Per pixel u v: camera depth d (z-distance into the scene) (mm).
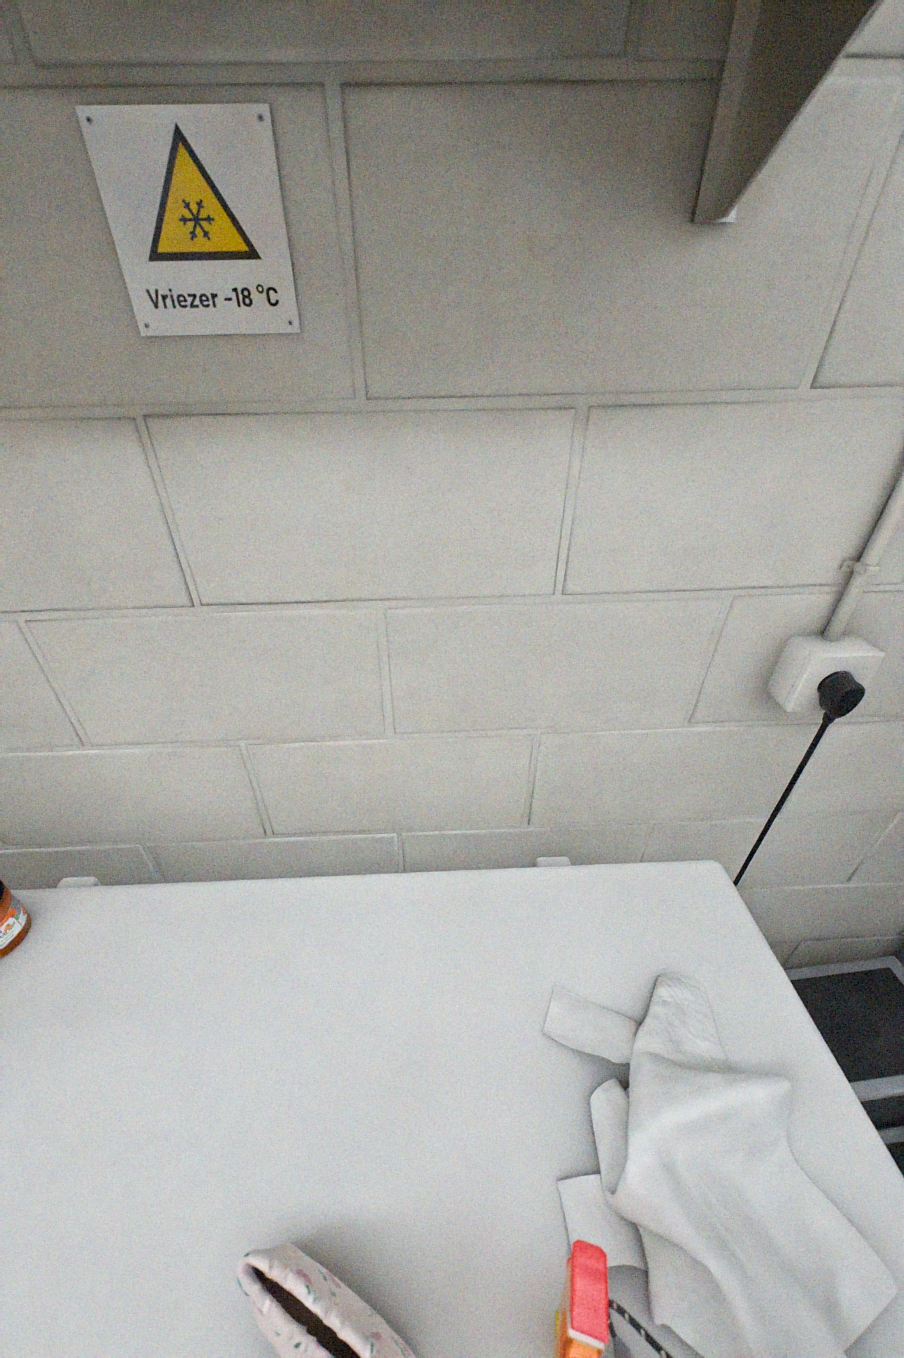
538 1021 512
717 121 348
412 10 317
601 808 760
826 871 879
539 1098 461
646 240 386
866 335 426
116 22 315
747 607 571
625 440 467
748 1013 515
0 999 538
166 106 335
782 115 303
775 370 439
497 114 345
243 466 467
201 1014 522
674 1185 365
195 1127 448
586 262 392
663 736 681
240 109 337
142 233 371
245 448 458
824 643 579
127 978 553
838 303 415
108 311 398
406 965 559
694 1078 415
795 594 567
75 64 326
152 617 553
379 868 826
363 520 500
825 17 270
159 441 453
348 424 451
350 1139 440
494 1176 419
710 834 808
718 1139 404
